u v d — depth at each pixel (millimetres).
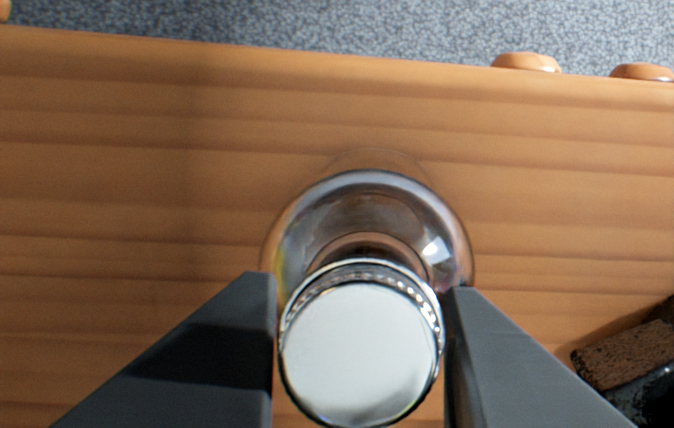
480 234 285
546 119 287
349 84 277
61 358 267
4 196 263
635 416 236
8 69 261
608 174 291
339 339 139
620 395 235
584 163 290
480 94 283
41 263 265
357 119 277
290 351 138
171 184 270
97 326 268
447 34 1104
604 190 291
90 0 1037
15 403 266
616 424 147
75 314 267
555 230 289
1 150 262
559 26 1126
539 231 288
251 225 274
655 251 295
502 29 1114
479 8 1109
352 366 139
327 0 1079
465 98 282
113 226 268
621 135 291
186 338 144
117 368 270
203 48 271
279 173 275
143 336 271
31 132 263
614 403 235
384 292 139
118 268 269
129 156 268
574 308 292
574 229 290
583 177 290
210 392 135
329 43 1082
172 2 1052
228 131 272
